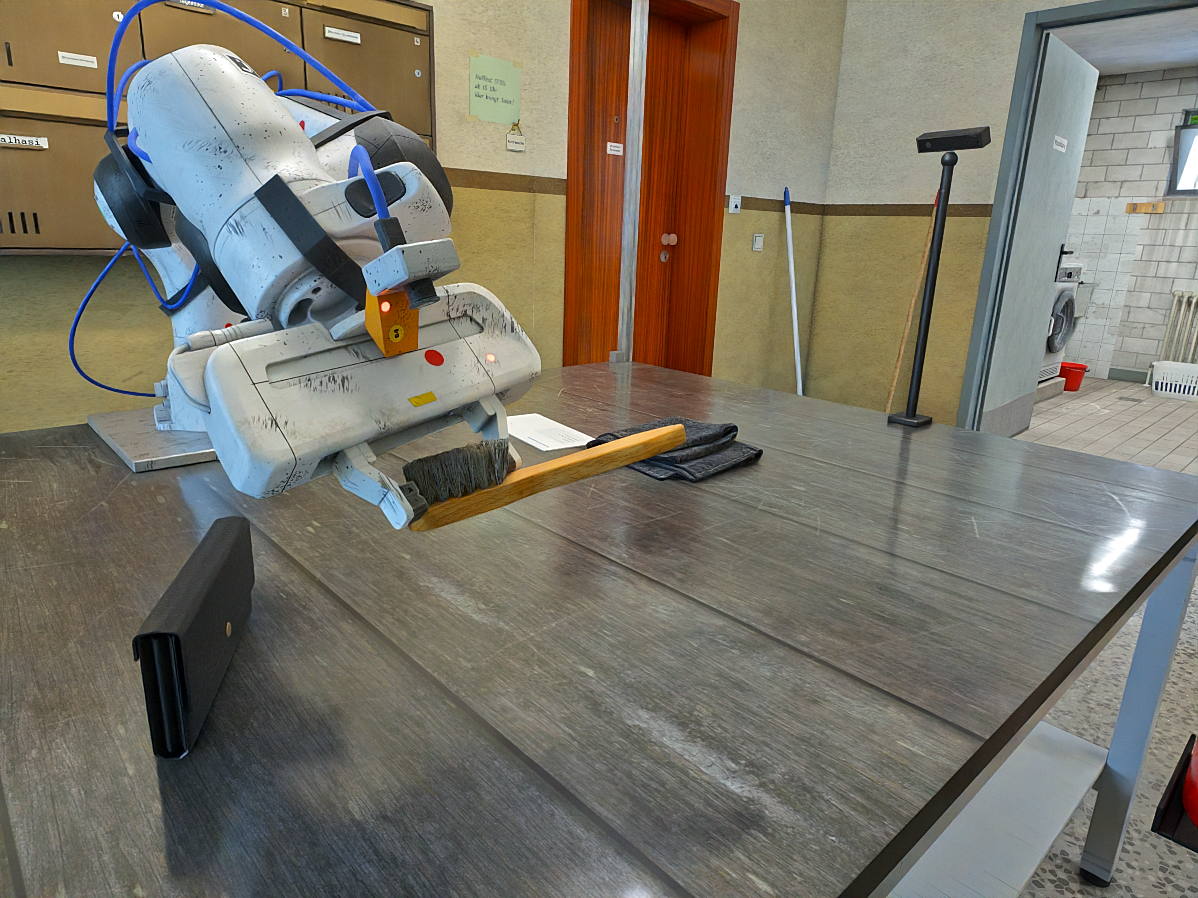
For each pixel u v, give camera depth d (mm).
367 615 655
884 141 3786
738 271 3679
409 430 438
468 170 2538
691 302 3619
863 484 1056
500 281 2727
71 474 985
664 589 722
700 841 422
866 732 521
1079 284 5999
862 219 3935
